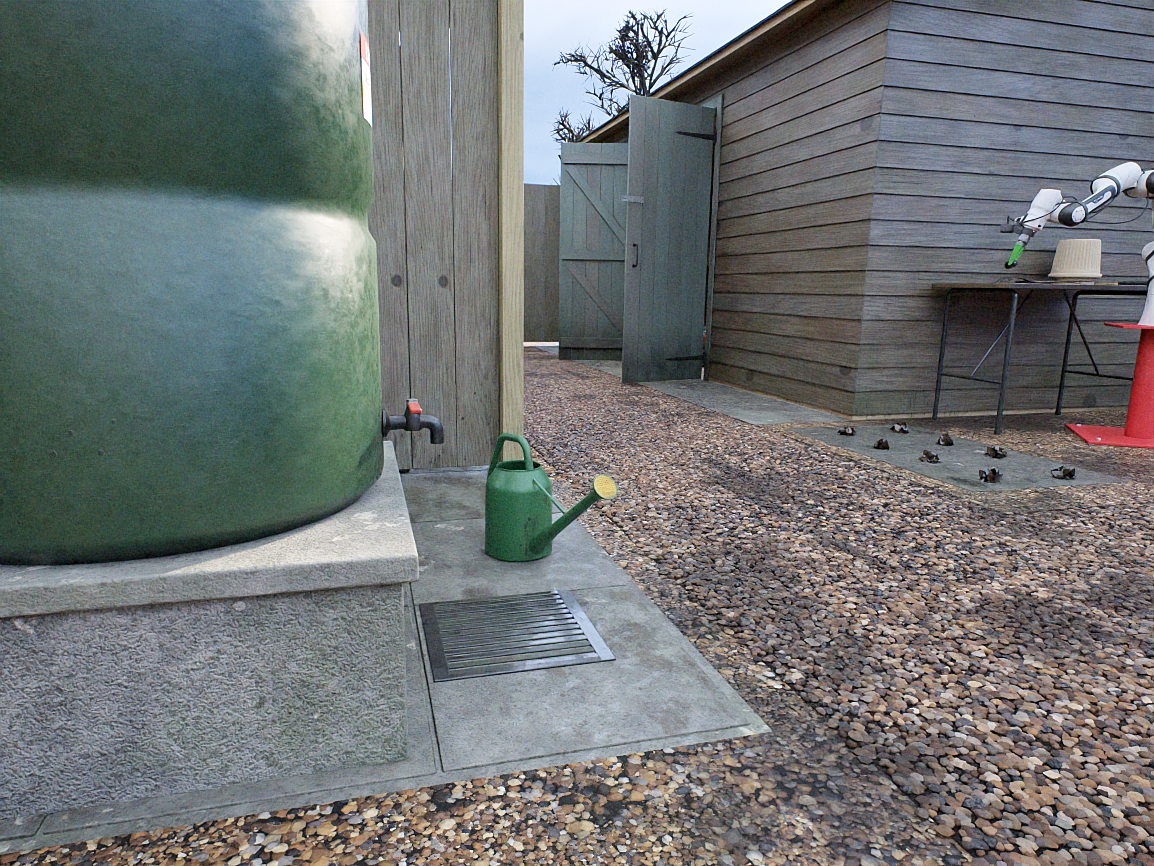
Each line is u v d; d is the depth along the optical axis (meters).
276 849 0.909
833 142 4.035
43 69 0.812
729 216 5.181
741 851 0.917
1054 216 3.350
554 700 1.236
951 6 3.662
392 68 2.398
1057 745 1.132
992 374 4.173
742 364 5.091
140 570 0.931
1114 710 1.231
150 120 0.861
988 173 3.904
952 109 3.777
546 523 1.876
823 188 4.140
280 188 0.987
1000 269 4.044
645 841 0.931
